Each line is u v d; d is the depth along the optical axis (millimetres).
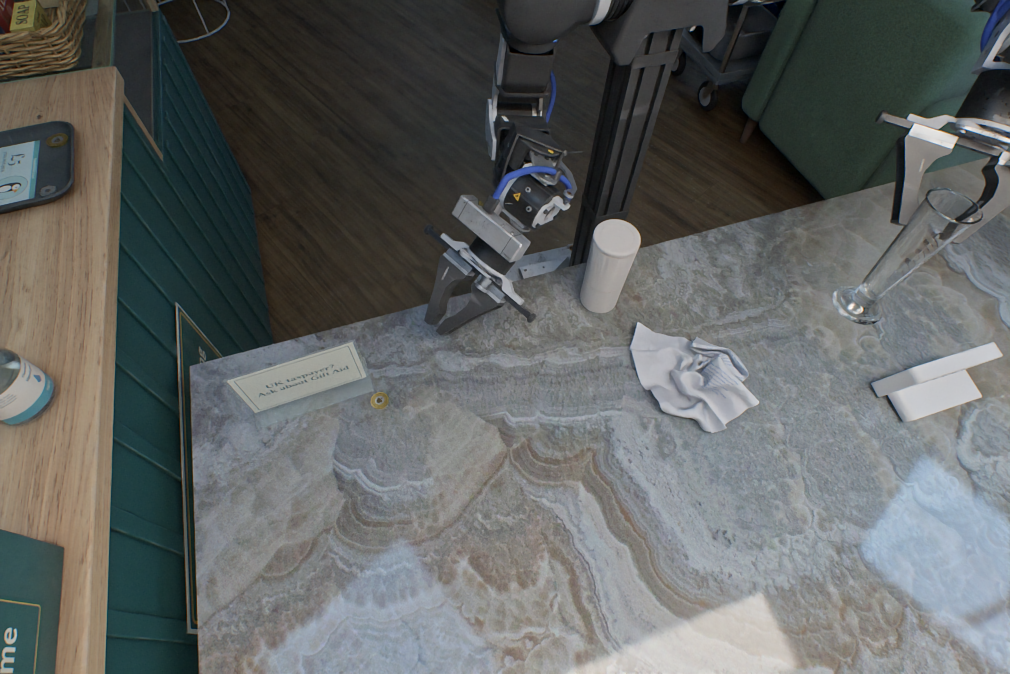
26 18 844
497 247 577
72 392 576
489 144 755
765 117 2034
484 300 643
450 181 2081
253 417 682
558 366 736
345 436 672
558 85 2443
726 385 677
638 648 558
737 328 779
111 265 684
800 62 1817
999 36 490
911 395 699
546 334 763
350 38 2597
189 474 764
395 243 1901
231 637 551
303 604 570
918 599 591
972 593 596
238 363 723
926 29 1421
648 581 592
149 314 801
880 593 593
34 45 852
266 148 2150
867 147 1671
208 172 1384
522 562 599
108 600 527
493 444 672
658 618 573
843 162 1766
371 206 1995
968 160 1545
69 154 764
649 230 1974
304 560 593
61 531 500
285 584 580
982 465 678
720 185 2117
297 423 679
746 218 2023
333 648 549
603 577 593
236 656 543
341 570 589
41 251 678
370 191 2038
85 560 487
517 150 656
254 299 1487
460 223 1963
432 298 663
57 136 786
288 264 1835
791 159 1971
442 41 2608
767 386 729
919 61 1459
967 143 516
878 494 653
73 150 758
